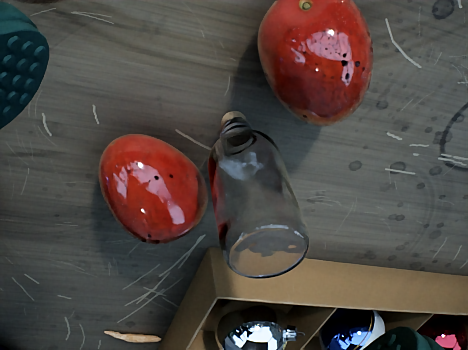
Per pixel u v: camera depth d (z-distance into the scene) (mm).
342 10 203
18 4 216
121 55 241
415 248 394
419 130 306
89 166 285
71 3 219
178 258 354
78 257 337
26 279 345
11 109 100
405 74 275
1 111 99
